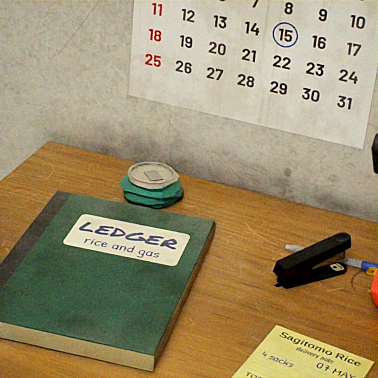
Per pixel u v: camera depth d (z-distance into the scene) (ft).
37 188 4.113
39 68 4.365
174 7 4.016
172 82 4.162
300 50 3.906
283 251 3.846
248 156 4.187
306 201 4.180
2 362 3.148
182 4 3.999
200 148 4.251
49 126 4.475
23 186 4.118
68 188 4.133
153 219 3.832
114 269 3.518
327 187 4.119
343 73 3.884
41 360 3.172
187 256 3.627
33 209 3.967
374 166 3.206
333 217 4.101
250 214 4.068
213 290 3.584
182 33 4.052
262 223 4.014
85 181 4.195
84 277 3.461
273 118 4.069
